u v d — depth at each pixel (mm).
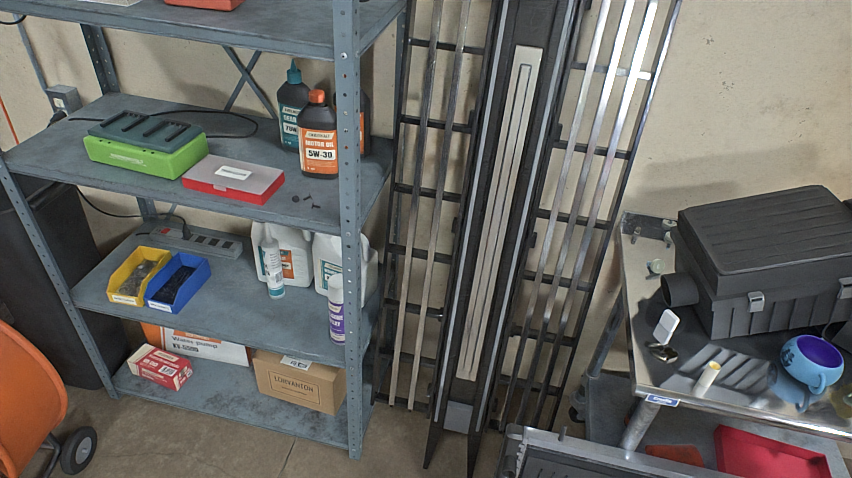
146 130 1351
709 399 1082
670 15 1128
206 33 1018
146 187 1302
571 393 1975
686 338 1208
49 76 1748
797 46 1224
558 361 2028
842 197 1411
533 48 1222
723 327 1175
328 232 1256
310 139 1309
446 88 1472
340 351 1573
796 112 1310
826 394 1111
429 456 1813
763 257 1083
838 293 1084
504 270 1457
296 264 1705
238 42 1014
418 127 1563
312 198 1304
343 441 1832
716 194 1484
